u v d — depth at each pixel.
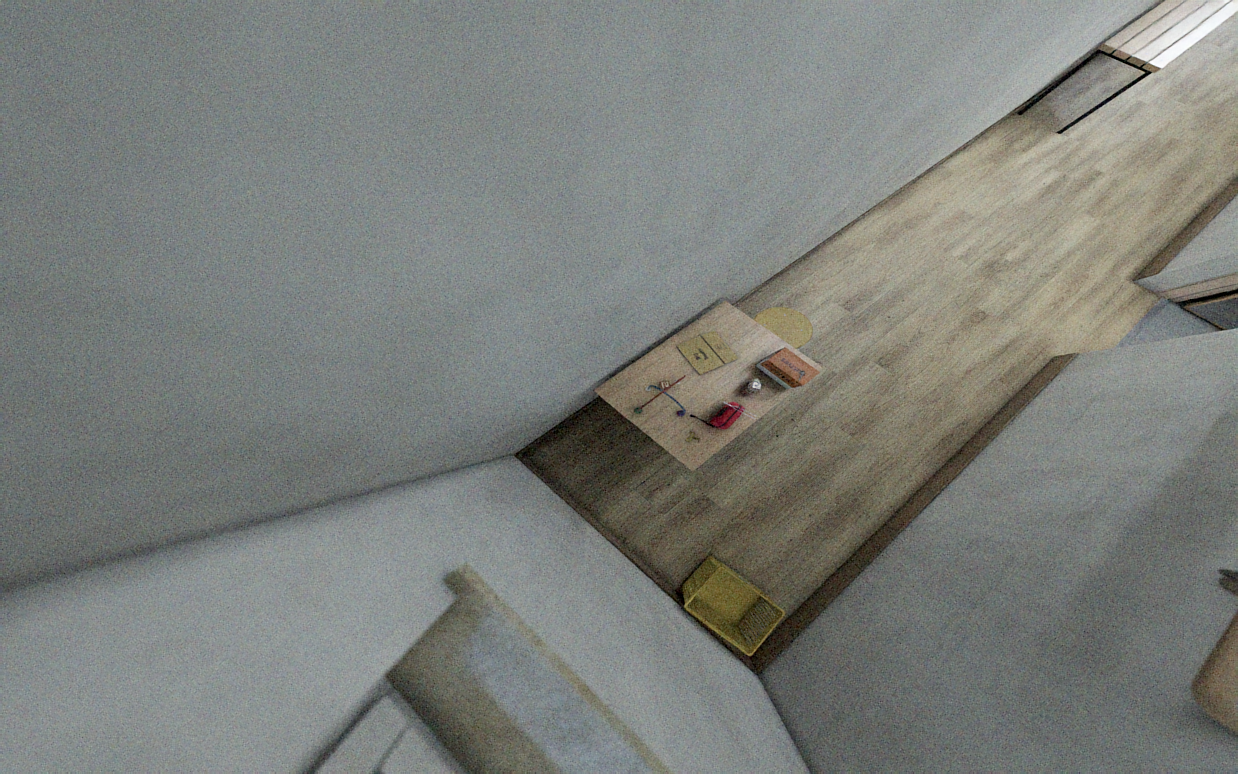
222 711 0.279
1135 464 1.042
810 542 1.445
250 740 0.276
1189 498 0.884
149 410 0.201
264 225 0.156
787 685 1.126
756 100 0.315
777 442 1.572
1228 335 1.226
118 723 0.241
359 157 0.157
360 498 0.595
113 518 0.261
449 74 0.151
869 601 1.205
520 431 1.053
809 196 0.763
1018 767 0.679
